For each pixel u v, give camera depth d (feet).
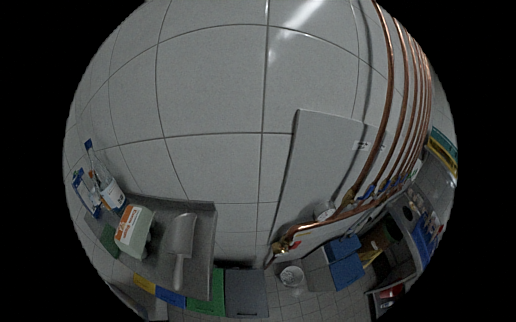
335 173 0.909
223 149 0.736
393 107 0.614
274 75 0.526
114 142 0.530
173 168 0.768
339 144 0.751
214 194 0.949
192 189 0.899
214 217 0.958
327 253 2.081
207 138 0.682
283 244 1.238
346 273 1.498
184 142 0.674
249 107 0.613
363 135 0.725
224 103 0.584
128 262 0.292
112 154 0.578
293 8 0.256
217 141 0.701
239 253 2.045
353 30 0.282
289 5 0.242
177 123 0.600
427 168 1.193
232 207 1.066
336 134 0.704
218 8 0.232
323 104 0.628
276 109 0.633
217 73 0.488
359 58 0.421
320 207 0.921
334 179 0.950
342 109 0.648
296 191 0.964
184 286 0.387
